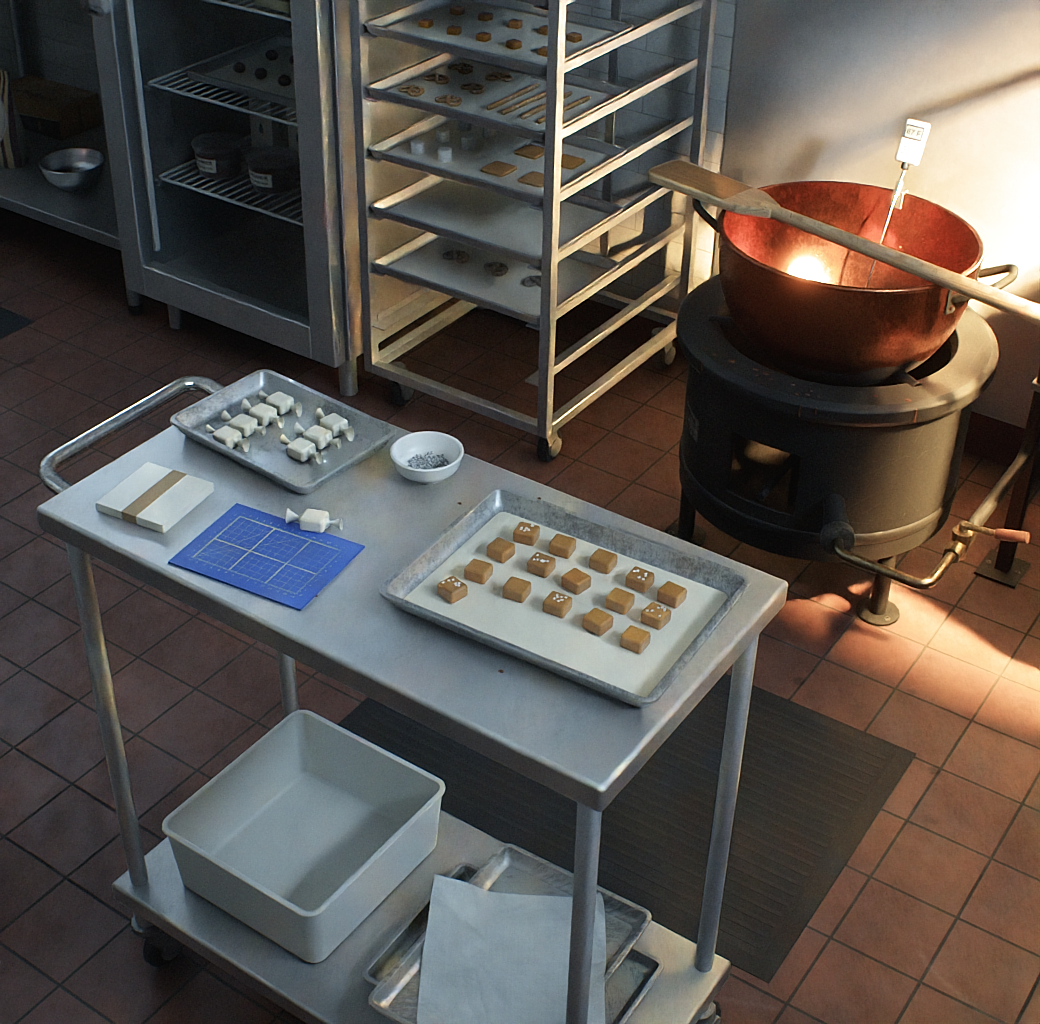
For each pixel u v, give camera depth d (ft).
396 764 7.379
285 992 6.706
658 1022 6.618
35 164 14.168
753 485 10.277
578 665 5.243
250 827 7.493
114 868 8.119
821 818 8.503
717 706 9.251
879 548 9.615
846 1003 7.499
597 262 11.397
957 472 9.858
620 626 5.420
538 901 7.042
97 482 6.121
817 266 10.225
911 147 9.760
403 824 7.528
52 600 9.987
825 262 10.223
